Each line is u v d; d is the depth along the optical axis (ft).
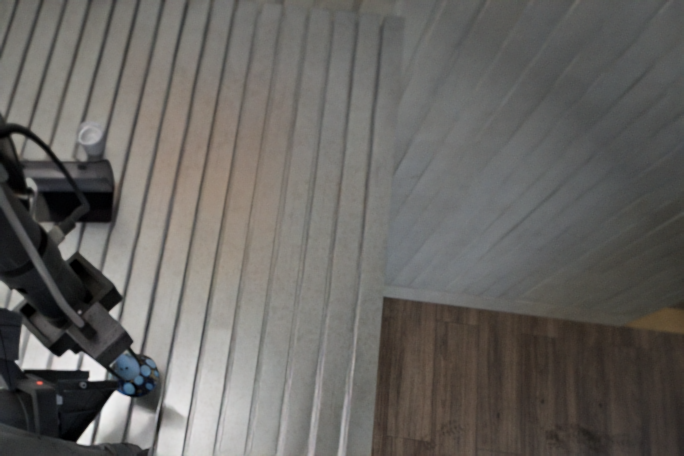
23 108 1.591
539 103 2.114
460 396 3.993
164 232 1.493
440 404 3.979
